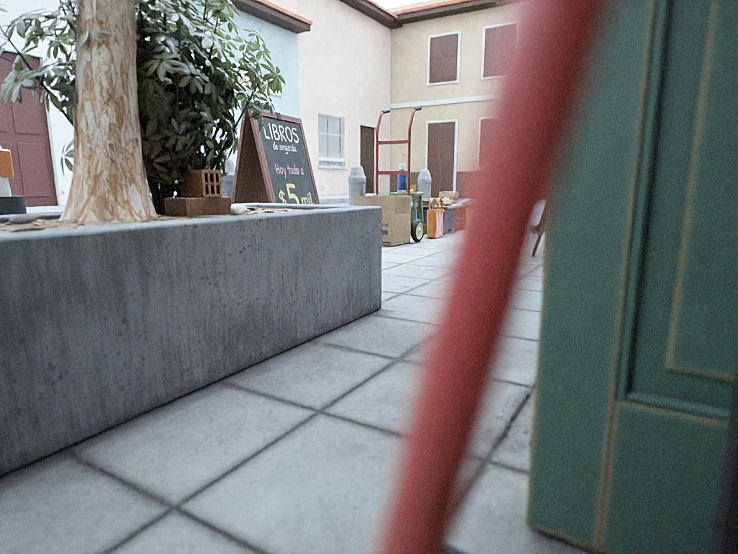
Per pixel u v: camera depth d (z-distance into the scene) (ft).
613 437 2.145
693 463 2.000
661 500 2.087
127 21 4.374
